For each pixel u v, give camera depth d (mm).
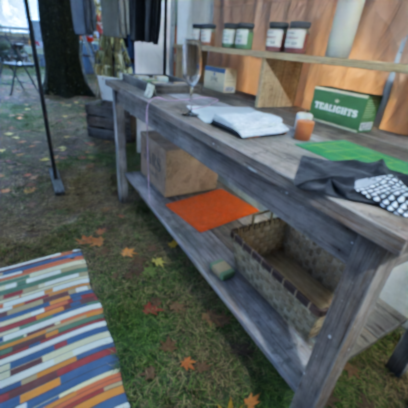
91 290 1247
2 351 979
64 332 1058
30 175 2191
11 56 7927
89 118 3057
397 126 1017
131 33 2101
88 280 1297
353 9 882
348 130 926
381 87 1040
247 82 1655
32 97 4743
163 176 1536
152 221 1754
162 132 1142
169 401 880
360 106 879
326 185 488
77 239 1542
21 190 1974
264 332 868
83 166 2410
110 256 1447
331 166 610
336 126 959
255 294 999
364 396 935
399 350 982
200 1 2005
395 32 975
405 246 390
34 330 1057
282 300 892
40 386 891
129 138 3031
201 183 1647
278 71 1146
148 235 1625
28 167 2305
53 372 932
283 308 904
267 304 964
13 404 844
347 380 982
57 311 1136
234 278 1061
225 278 1042
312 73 1292
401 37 960
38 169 2286
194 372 969
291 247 1175
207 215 1432
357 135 882
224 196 1627
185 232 1296
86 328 1080
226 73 1430
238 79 1712
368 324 922
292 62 1159
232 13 1662
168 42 2426
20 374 919
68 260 1396
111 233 1616
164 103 1103
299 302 821
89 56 7329
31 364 949
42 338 1031
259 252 1160
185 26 2218
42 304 1159
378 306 992
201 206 1507
